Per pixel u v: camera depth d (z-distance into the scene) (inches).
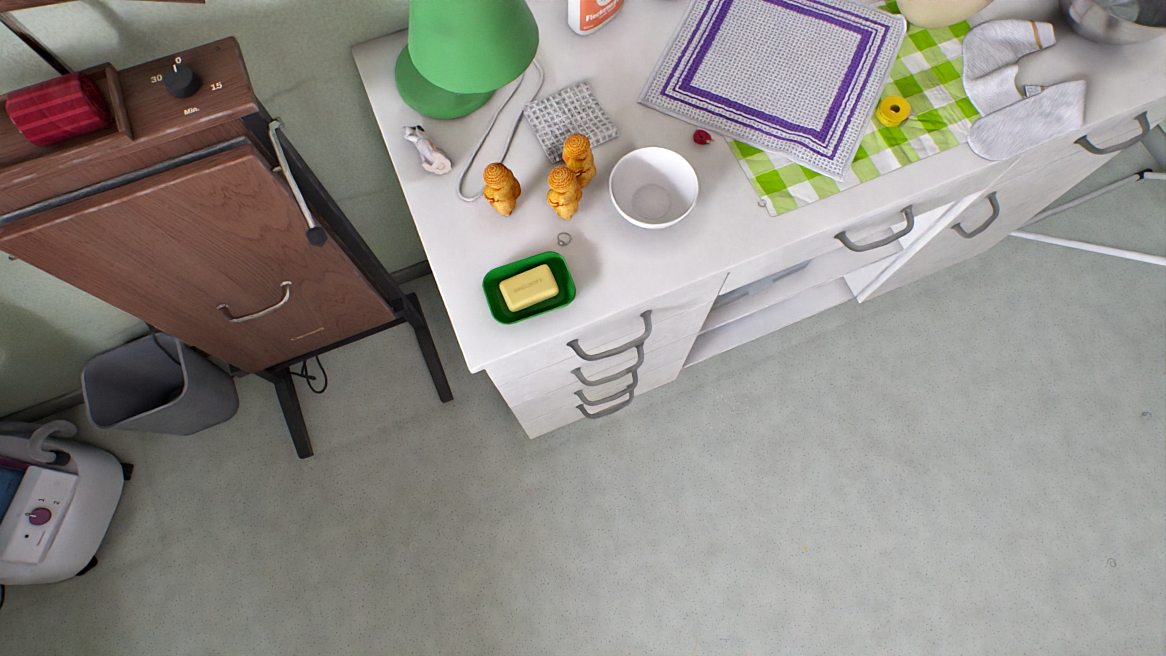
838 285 69.27
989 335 71.63
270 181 37.55
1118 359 70.80
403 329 71.76
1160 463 67.37
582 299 36.70
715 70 41.32
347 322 57.68
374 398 69.38
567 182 34.37
